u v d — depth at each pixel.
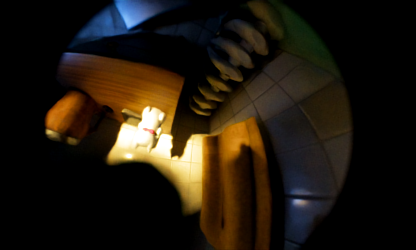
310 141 0.083
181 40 0.435
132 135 0.304
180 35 0.410
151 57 0.160
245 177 0.132
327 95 0.053
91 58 0.058
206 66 0.265
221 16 0.264
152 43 0.237
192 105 0.398
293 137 0.117
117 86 0.127
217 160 0.245
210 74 0.242
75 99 0.093
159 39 0.311
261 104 0.215
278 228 0.072
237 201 0.119
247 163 0.141
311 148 0.079
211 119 0.555
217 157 0.250
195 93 0.360
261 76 0.220
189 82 0.702
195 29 0.371
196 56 0.577
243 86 0.310
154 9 0.183
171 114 0.230
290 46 0.105
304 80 0.093
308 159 0.080
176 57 0.224
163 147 0.353
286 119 0.138
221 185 0.198
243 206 0.107
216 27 0.348
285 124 0.139
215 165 0.241
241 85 0.323
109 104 0.177
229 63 0.193
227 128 0.219
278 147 0.146
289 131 0.128
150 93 0.157
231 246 0.076
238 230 0.087
